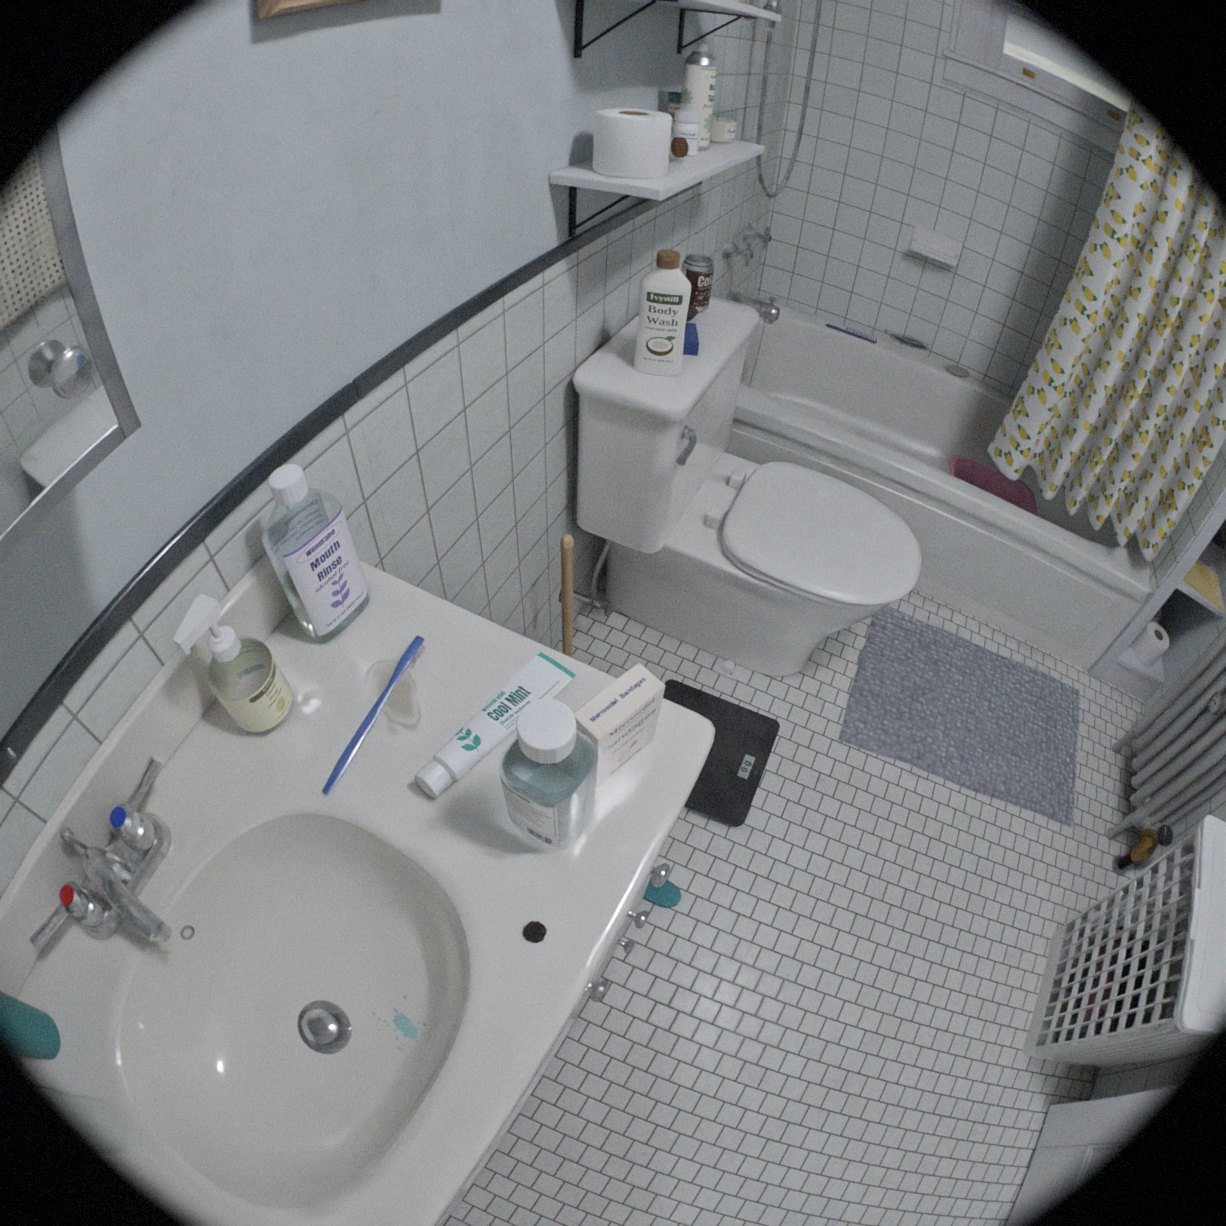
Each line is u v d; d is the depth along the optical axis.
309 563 0.602
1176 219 0.769
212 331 0.475
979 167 1.447
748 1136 1.006
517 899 0.538
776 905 1.332
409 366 0.757
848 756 1.561
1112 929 0.981
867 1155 0.953
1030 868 1.357
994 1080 1.026
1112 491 1.341
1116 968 0.887
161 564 0.517
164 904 0.493
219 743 0.606
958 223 1.632
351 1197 0.349
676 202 1.246
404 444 0.819
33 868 0.413
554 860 0.562
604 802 0.599
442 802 0.590
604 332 1.224
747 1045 1.137
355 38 0.406
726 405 1.433
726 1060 1.117
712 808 1.448
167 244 0.382
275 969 0.582
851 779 1.522
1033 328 1.744
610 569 1.695
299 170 0.461
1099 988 0.904
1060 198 1.362
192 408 0.494
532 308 0.952
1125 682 1.672
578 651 1.722
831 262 1.972
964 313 1.853
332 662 0.675
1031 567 1.617
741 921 1.310
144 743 0.543
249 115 0.373
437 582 1.045
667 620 1.712
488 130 0.656
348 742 0.620
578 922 0.528
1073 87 1.068
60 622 0.429
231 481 0.572
